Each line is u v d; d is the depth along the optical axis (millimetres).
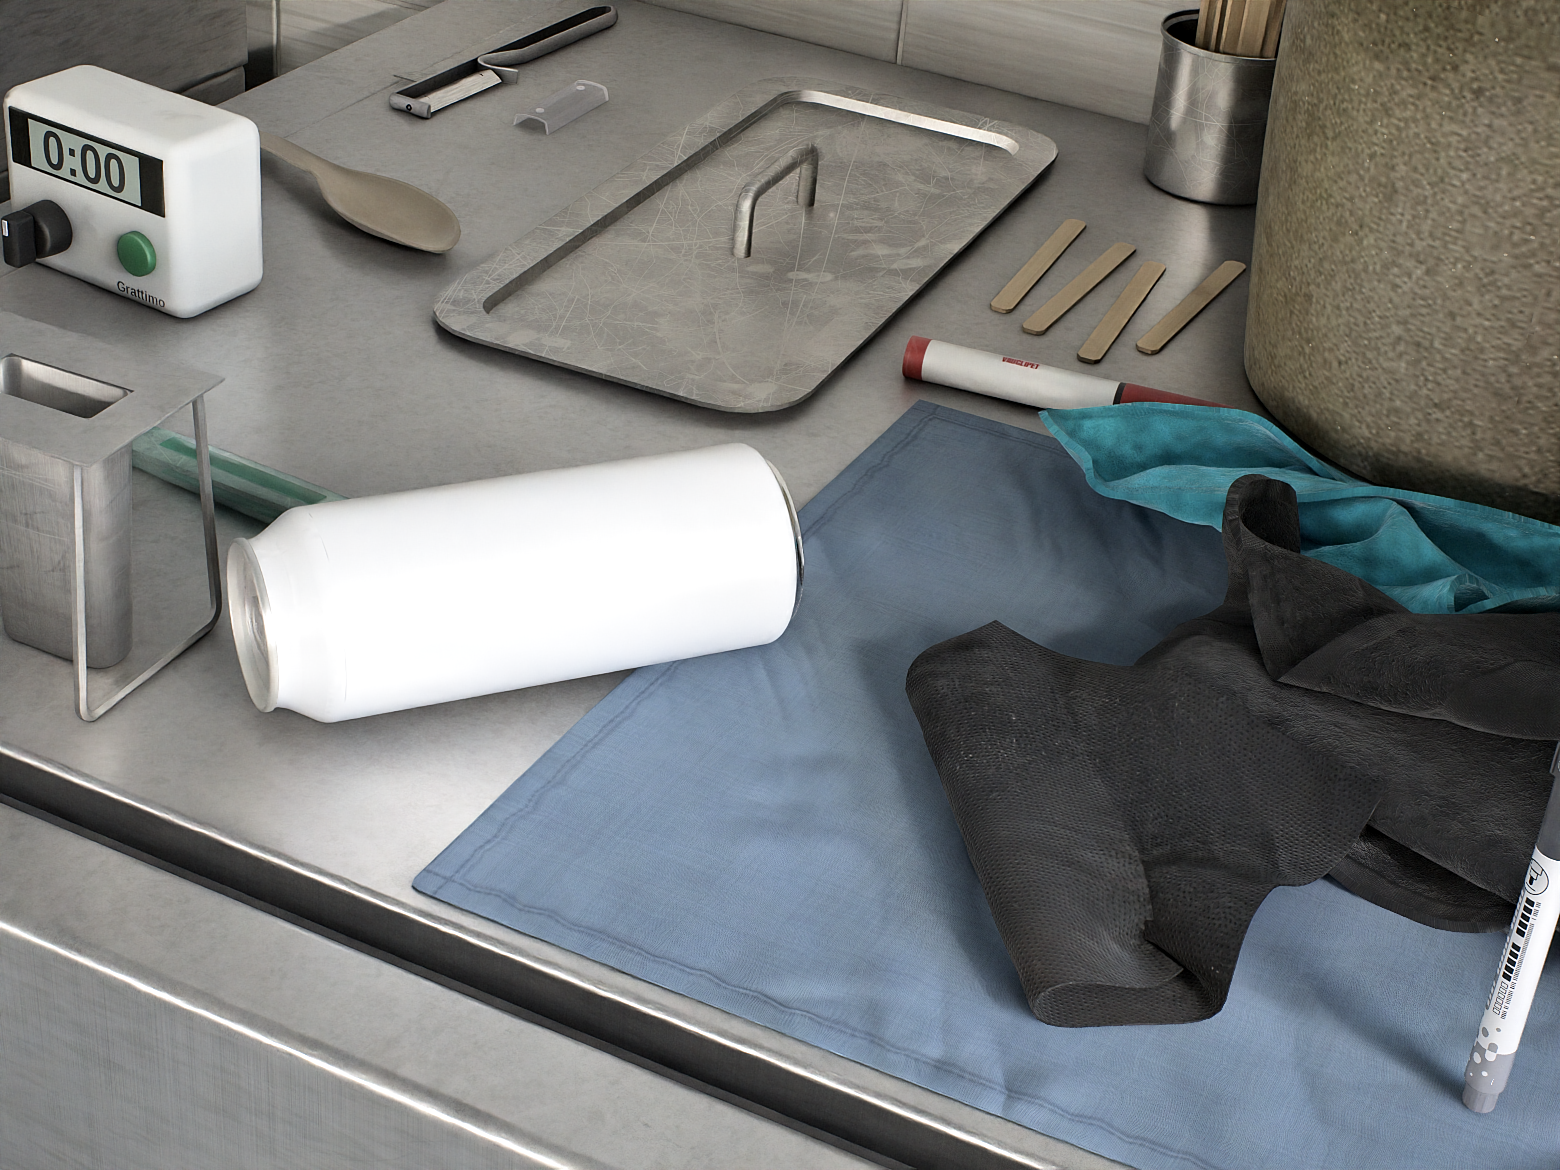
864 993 669
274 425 916
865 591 849
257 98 1196
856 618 833
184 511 858
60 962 669
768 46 1323
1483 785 729
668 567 757
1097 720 754
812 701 788
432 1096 629
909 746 771
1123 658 826
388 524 733
